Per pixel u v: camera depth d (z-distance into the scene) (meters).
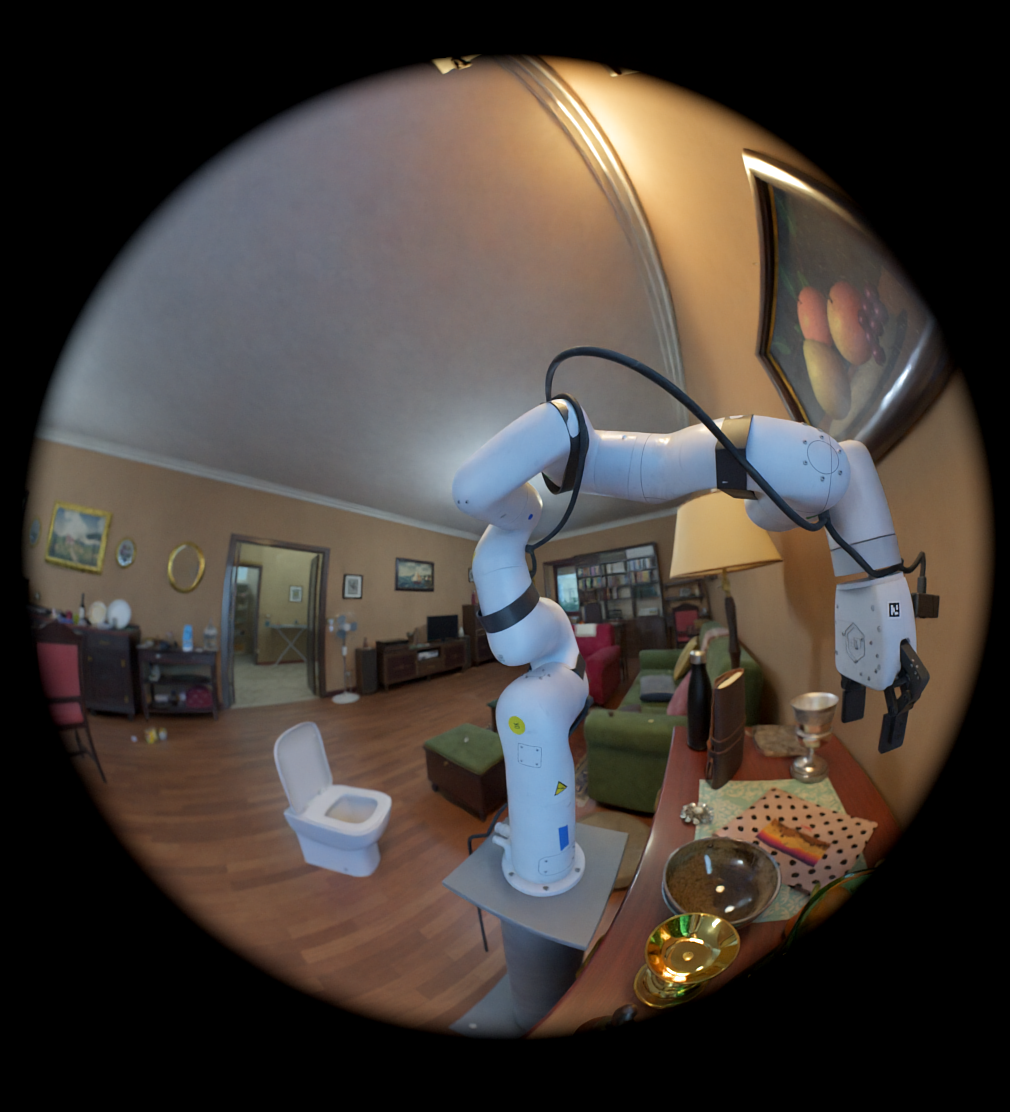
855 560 0.134
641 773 1.038
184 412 1.339
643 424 2.332
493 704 1.940
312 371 1.466
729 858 0.160
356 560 3.793
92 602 0.884
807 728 0.277
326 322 1.146
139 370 0.736
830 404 0.278
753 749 0.413
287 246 0.643
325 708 2.593
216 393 1.330
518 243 0.884
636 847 0.735
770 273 0.245
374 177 0.475
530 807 0.245
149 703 1.171
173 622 1.716
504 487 0.282
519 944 0.162
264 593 4.511
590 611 3.800
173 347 0.792
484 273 1.036
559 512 4.813
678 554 0.850
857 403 0.204
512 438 0.275
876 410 0.165
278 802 0.948
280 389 1.532
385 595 4.085
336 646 3.289
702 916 0.083
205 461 2.062
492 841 0.305
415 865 0.756
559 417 0.250
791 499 0.152
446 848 0.887
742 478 0.170
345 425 2.097
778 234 0.160
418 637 4.427
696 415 0.155
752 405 0.672
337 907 0.424
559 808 0.244
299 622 4.999
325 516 3.499
